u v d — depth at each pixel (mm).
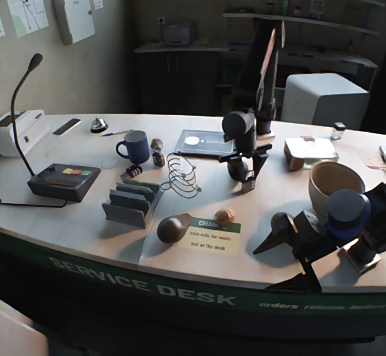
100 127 1021
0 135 850
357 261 494
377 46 2081
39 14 1194
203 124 1023
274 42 654
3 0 910
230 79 2431
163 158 804
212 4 2244
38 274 1014
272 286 402
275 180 747
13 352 439
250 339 960
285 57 2458
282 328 832
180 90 2548
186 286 652
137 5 2366
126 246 596
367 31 1807
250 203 683
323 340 903
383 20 1876
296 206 662
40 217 674
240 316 781
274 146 883
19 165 889
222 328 940
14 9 1000
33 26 1176
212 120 1045
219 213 626
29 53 1205
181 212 673
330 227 381
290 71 2389
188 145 888
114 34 2146
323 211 587
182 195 702
